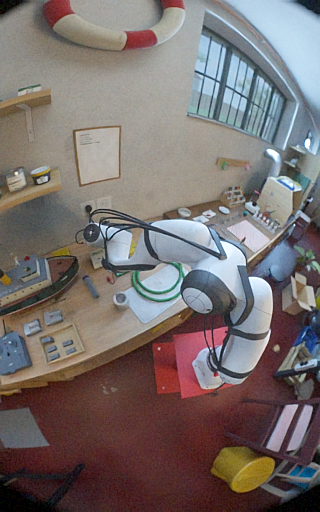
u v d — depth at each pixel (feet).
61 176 1.857
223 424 2.306
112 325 1.879
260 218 3.933
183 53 1.152
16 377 1.046
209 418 2.486
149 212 3.387
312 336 3.864
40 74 0.687
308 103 2.873
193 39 0.931
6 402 1.613
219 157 3.297
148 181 2.806
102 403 2.608
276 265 6.690
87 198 2.358
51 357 1.372
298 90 2.268
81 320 1.848
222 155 3.296
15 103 0.548
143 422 2.379
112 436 1.950
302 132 4.590
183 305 2.204
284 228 4.076
